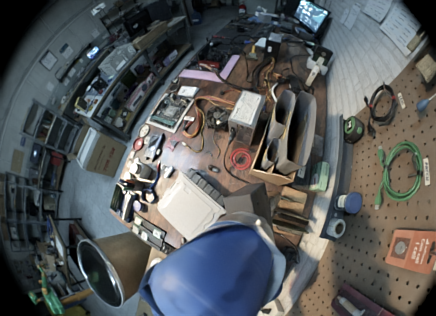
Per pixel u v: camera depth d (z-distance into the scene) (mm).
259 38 728
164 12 1149
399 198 88
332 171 421
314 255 324
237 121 410
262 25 805
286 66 642
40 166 1055
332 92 525
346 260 176
